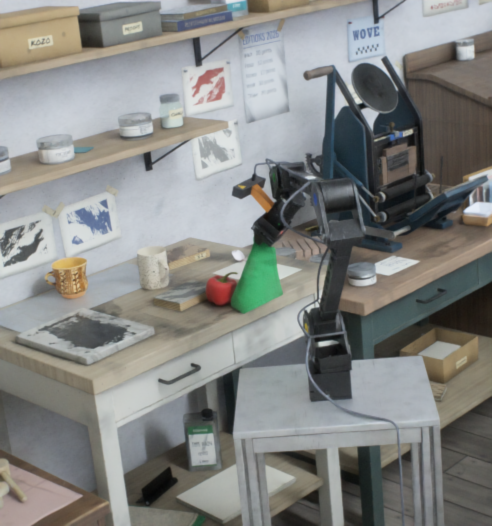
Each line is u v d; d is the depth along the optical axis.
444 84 4.092
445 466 3.747
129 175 3.356
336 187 2.279
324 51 3.889
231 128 3.625
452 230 3.668
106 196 3.304
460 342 4.076
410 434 2.438
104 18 2.890
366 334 3.208
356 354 3.233
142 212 3.415
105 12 2.890
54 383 2.740
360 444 2.451
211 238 3.642
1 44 2.711
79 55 2.842
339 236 2.264
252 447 2.465
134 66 3.305
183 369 2.800
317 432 2.445
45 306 3.047
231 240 3.709
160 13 3.156
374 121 3.773
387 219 3.553
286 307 3.042
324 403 2.549
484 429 3.966
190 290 2.989
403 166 3.622
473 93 4.015
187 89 3.463
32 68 2.748
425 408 2.475
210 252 3.365
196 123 3.242
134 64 3.303
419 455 2.800
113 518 2.705
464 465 3.741
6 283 3.104
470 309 4.320
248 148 3.698
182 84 3.449
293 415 2.507
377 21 4.055
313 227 3.812
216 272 3.181
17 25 2.727
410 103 3.643
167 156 3.451
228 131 3.617
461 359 3.950
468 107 4.061
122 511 2.722
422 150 3.670
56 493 2.556
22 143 3.070
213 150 3.581
